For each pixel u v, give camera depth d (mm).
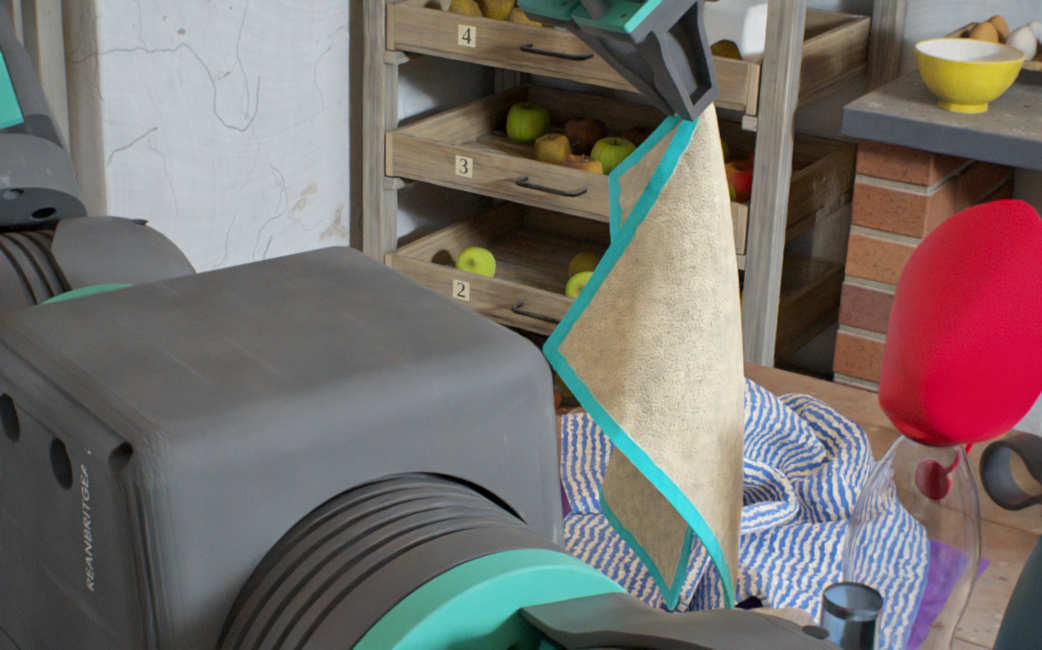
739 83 2389
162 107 2409
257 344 432
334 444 405
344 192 2814
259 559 397
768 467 1159
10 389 425
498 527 402
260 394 405
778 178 2401
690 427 798
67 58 2322
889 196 2359
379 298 464
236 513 392
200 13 2431
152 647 390
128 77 2340
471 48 2600
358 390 413
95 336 433
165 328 440
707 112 786
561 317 2660
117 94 2330
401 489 417
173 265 572
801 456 1200
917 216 2347
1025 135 2194
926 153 2312
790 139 2403
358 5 2735
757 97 2386
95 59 2296
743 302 2487
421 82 2931
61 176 593
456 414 425
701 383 798
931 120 2246
